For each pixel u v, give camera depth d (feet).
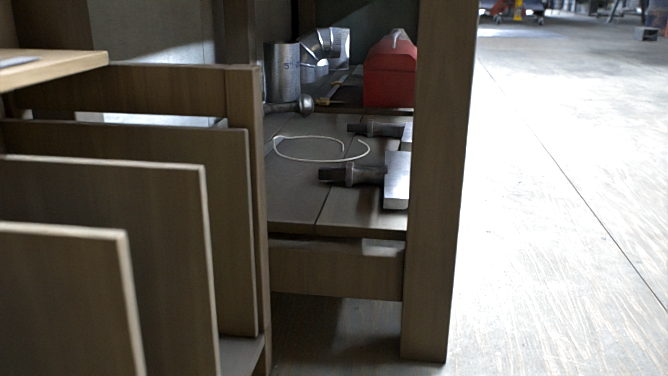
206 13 5.550
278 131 5.126
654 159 6.665
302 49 7.433
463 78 2.503
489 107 9.411
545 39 21.058
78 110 2.567
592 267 4.112
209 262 2.054
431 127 2.603
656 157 6.743
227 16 5.662
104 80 2.496
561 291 3.788
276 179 3.877
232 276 2.672
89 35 2.936
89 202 2.020
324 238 4.550
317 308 3.571
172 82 2.451
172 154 2.492
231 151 2.444
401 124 4.879
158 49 4.568
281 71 6.170
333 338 3.271
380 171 3.686
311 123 5.425
